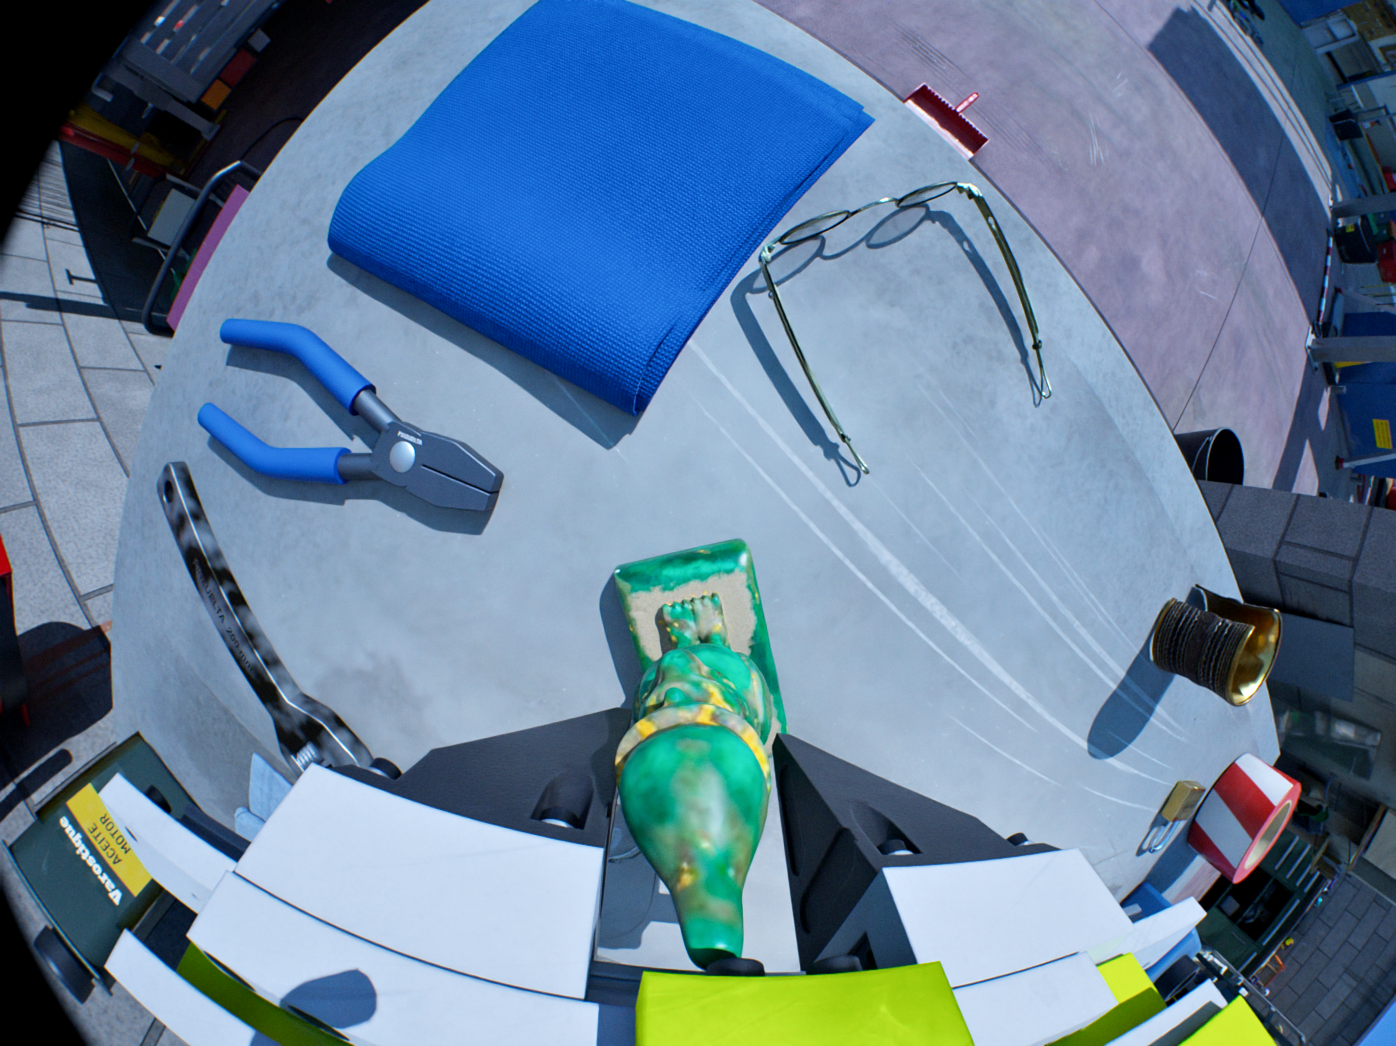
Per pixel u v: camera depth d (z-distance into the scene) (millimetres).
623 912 213
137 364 320
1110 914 54
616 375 142
